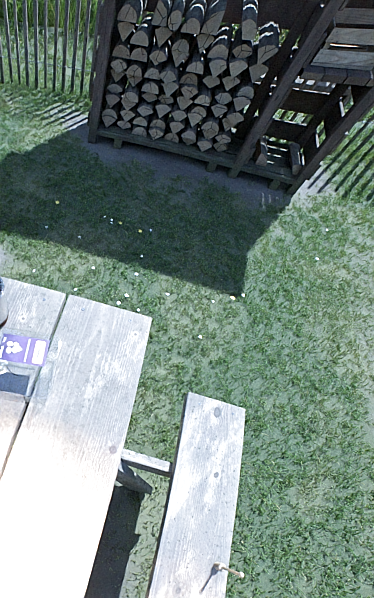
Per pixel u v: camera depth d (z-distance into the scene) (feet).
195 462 2.765
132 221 6.046
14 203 6.183
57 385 1.995
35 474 1.769
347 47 5.091
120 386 2.002
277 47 5.037
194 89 5.800
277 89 5.304
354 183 6.987
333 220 6.423
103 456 1.820
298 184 6.514
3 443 1.839
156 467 2.840
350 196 6.747
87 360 2.071
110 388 1.995
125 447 4.216
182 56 5.523
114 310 2.238
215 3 5.167
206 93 5.858
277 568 3.613
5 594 1.504
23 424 1.887
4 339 1.849
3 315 2.046
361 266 5.866
